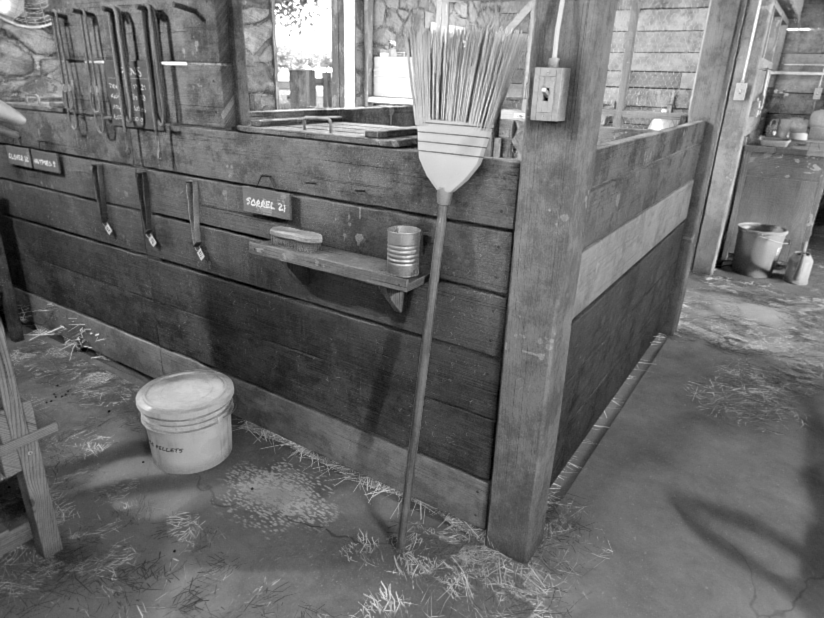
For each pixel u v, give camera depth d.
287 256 1.666
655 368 2.862
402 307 1.640
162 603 1.521
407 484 1.635
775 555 1.739
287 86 6.185
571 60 1.211
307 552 1.697
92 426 2.261
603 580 1.633
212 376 2.140
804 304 3.769
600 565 1.683
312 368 1.956
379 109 3.216
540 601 1.556
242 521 1.806
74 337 2.847
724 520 1.873
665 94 6.550
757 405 2.557
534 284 1.404
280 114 2.637
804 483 2.061
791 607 1.566
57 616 1.476
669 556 1.723
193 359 2.353
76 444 2.150
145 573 1.609
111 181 2.290
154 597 1.537
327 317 1.848
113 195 2.310
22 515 1.803
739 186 4.502
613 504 1.929
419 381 1.561
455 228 1.499
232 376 2.231
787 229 4.411
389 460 1.879
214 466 2.054
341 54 5.323
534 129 1.295
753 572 1.676
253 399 2.188
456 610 1.525
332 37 5.324
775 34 5.145
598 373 2.115
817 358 3.023
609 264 1.891
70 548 1.685
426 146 1.441
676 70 6.425
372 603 1.534
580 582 1.624
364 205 1.670
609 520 1.858
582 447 2.225
